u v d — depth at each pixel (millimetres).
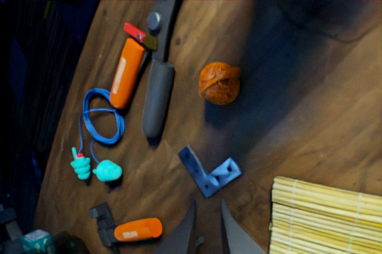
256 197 265
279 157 241
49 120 2646
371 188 198
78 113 444
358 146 198
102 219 454
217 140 279
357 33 181
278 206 241
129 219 418
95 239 513
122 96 332
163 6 267
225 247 178
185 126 302
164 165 339
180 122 306
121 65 313
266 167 251
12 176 4116
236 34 240
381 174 191
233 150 269
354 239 206
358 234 203
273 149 242
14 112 3351
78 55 2054
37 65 2584
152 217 380
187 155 310
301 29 205
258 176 258
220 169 279
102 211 438
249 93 245
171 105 309
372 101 185
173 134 317
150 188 367
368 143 193
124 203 417
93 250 532
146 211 385
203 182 298
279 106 230
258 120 245
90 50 384
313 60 205
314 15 197
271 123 238
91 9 1826
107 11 343
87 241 540
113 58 355
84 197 500
